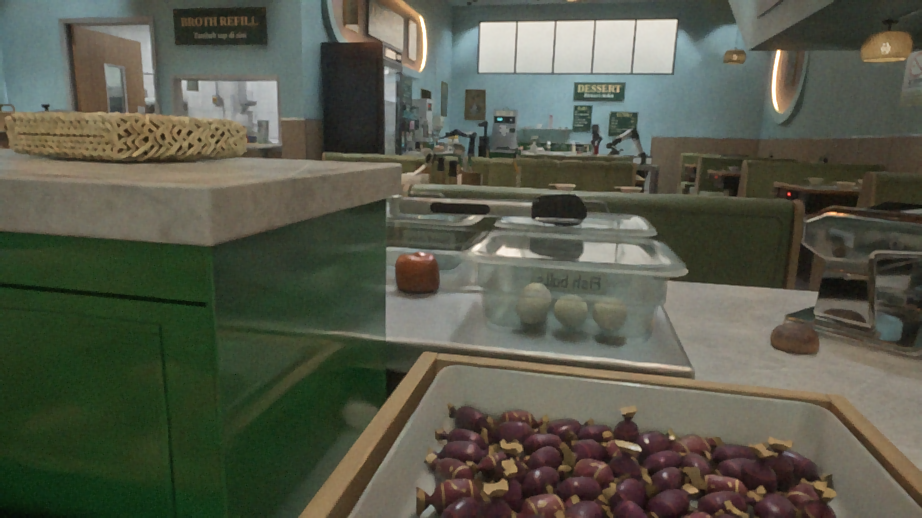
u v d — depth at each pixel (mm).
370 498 249
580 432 357
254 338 248
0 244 235
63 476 252
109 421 240
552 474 307
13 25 5767
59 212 213
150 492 243
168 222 204
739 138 9968
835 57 6891
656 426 365
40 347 241
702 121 10062
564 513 281
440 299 572
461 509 275
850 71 6469
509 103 10705
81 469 249
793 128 8341
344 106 5572
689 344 646
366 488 251
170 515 242
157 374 229
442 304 555
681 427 362
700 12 9743
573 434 349
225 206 208
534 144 6678
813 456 342
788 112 8390
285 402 280
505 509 271
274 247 259
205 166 307
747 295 867
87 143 315
